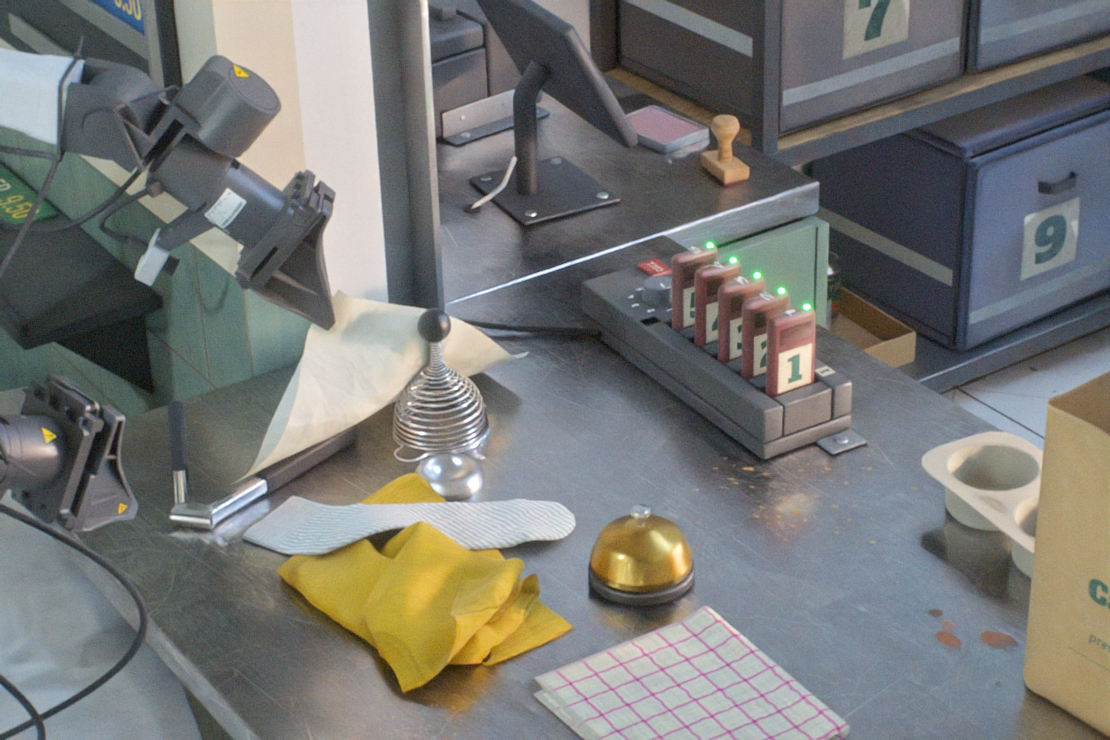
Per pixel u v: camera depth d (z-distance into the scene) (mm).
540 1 3588
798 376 2040
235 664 1727
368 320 1981
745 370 2062
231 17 1967
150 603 1801
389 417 2049
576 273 2369
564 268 2380
